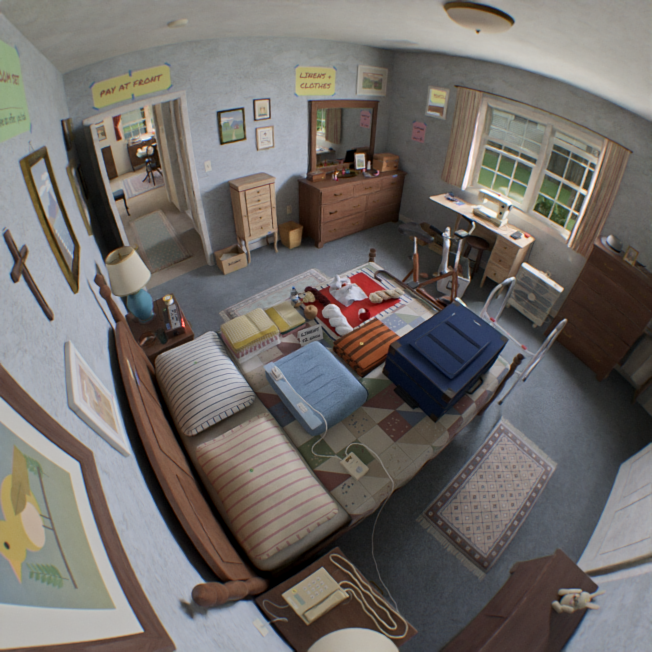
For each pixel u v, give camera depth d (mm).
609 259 1920
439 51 2340
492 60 2021
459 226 3734
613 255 1894
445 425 1501
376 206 3977
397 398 1620
